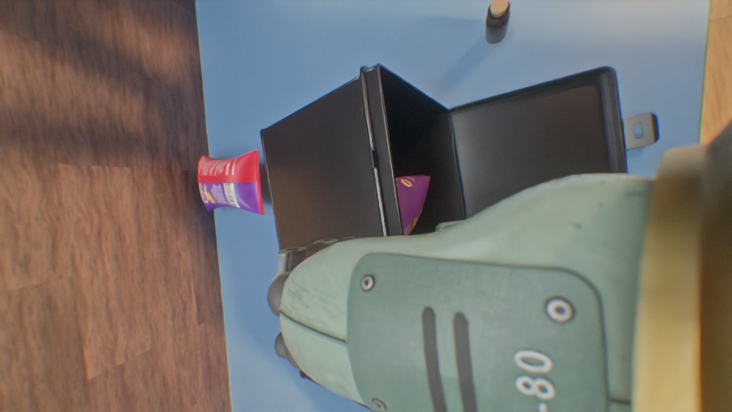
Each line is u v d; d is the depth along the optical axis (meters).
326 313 0.056
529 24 0.306
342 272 0.057
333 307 0.055
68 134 0.375
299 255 0.106
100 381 0.408
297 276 0.068
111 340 0.420
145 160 0.462
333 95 0.213
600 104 0.283
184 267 0.524
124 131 0.435
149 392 0.468
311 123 0.233
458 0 0.335
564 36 0.293
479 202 0.338
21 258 0.337
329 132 0.221
